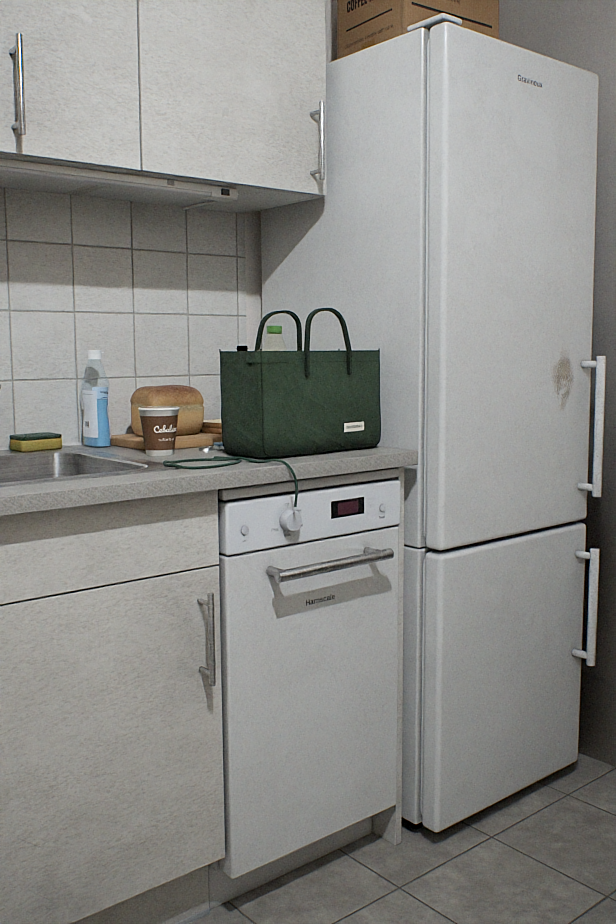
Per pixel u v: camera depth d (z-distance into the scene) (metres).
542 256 2.011
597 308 2.285
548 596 2.144
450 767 1.963
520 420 2.012
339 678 1.812
